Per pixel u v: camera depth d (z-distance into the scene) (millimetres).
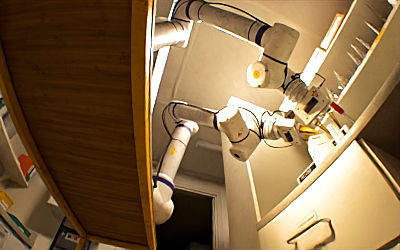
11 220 913
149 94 325
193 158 2424
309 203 467
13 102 315
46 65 287
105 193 515
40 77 300
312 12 1349
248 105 1540
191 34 1539
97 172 458
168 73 1766
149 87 317
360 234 293
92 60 286
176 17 879
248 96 1886
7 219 870
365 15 822
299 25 1428
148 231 599
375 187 297
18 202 1401
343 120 918
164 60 1630
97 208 576
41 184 1654
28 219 1345
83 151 415
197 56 1662
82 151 415
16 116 329
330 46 982
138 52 257
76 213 618
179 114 1133
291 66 1669
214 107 1977
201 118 932
